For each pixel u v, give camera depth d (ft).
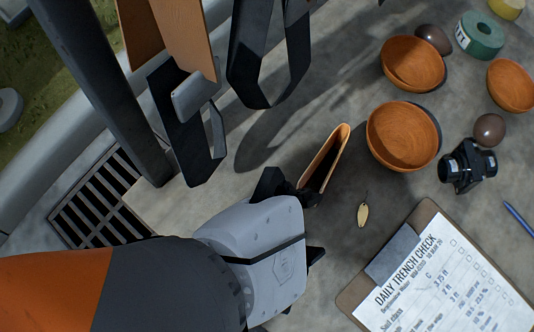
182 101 1.091
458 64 2.338
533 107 2.243
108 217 4.903
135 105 1.406
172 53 1.041
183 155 1.433
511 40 2.447
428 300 1.823
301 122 2.172
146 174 1.845
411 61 2.280
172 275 0.726
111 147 5.251
